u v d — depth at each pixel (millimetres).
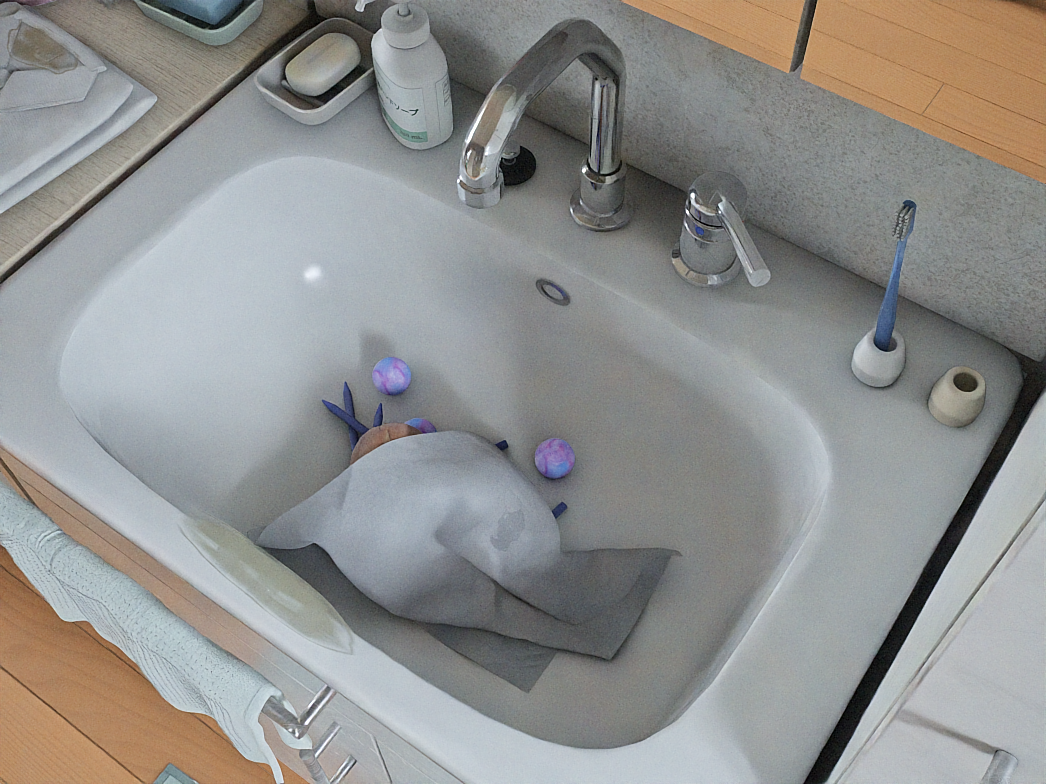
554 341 1079
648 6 679
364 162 1070
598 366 1064
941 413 897
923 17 579
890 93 622
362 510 979
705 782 761
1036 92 571
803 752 770
